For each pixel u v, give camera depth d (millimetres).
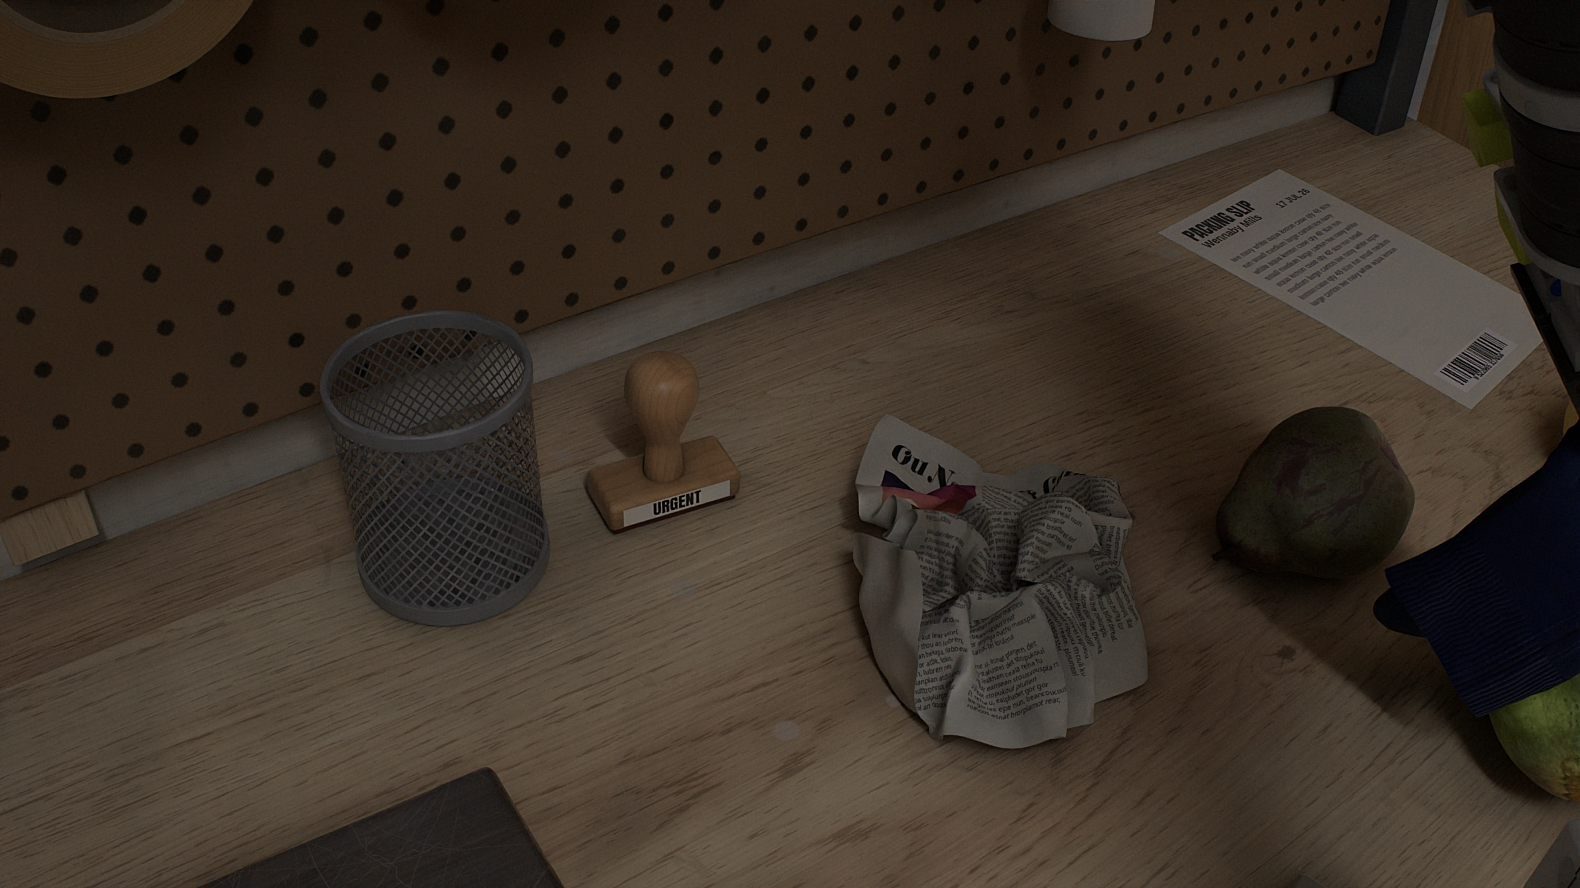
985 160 741
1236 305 761
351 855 409
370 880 403
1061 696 503
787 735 520
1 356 481
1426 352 734
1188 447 662
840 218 702
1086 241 806
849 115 667
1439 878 472
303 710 516
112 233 483
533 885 405
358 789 490
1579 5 295
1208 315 751
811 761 510
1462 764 513
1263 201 855
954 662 520
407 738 509
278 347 553
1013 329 732
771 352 708
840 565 591
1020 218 823
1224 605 580
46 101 442
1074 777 508
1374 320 756
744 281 734
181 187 491
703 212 648
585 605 567
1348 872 475
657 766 506
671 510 604
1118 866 477
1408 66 920
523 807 488
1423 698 540
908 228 785
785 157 658
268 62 485
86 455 525
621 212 620
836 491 628
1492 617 460
